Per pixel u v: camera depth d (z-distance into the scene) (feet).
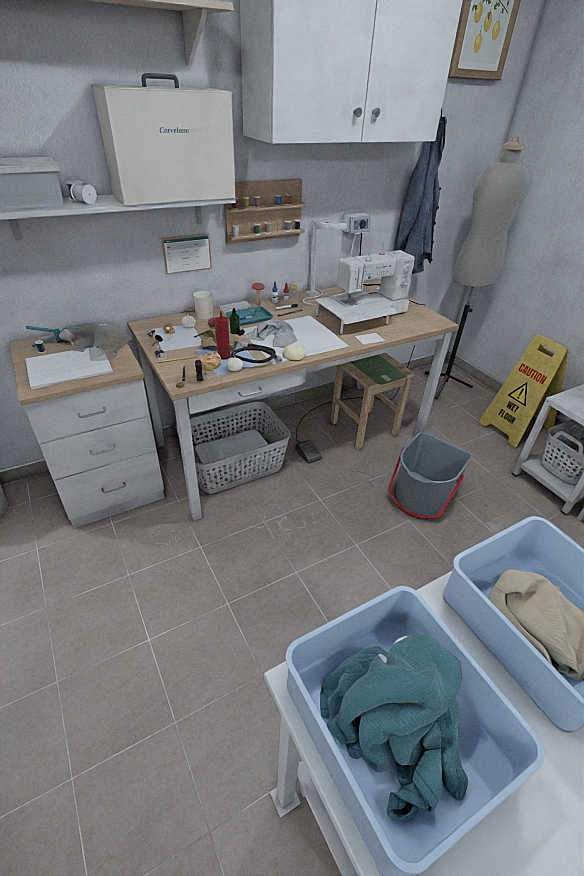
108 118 5.173
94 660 5.533
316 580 6.549
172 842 4.279
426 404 8.678
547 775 2.610
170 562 6.666
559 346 8.302
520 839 2.383
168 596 6.241
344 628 2.946
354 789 2.193
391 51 6.008
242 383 6.133
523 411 8.928
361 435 8.635
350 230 8.009
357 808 2.281
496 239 8.476
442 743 2.583
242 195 6.958
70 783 4.588
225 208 6.973
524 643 2.812
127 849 4.226
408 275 7.567
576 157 7.900
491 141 8.731
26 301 6.362
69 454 6.223
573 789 2.564
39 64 5.107
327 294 8.487
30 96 5.217
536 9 7.670
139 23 5.326
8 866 4.099
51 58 5.127
